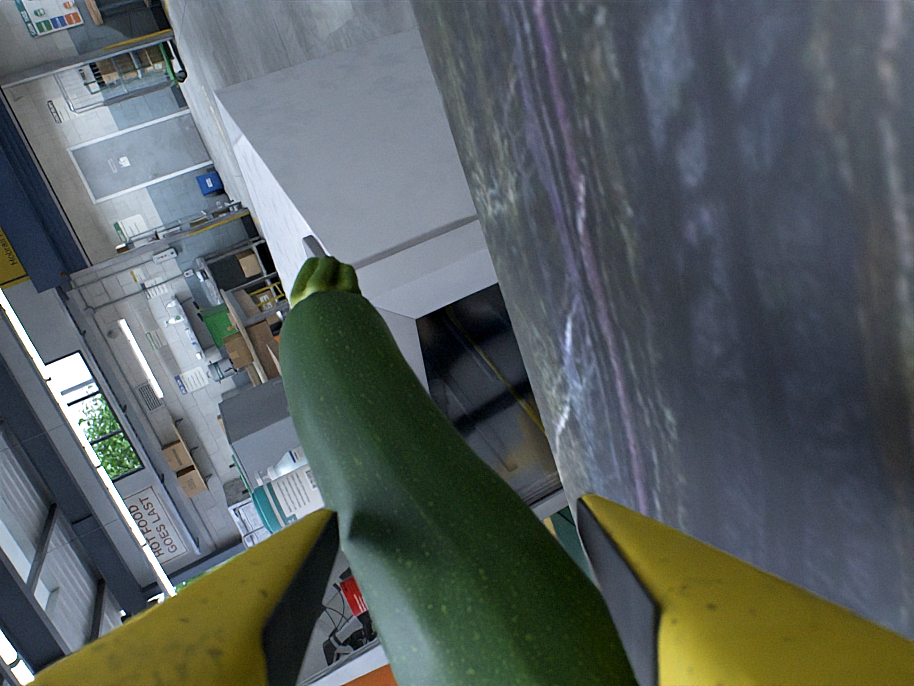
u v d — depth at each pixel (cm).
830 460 14.9
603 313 21.1
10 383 916.7
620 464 24.5
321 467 17.2
